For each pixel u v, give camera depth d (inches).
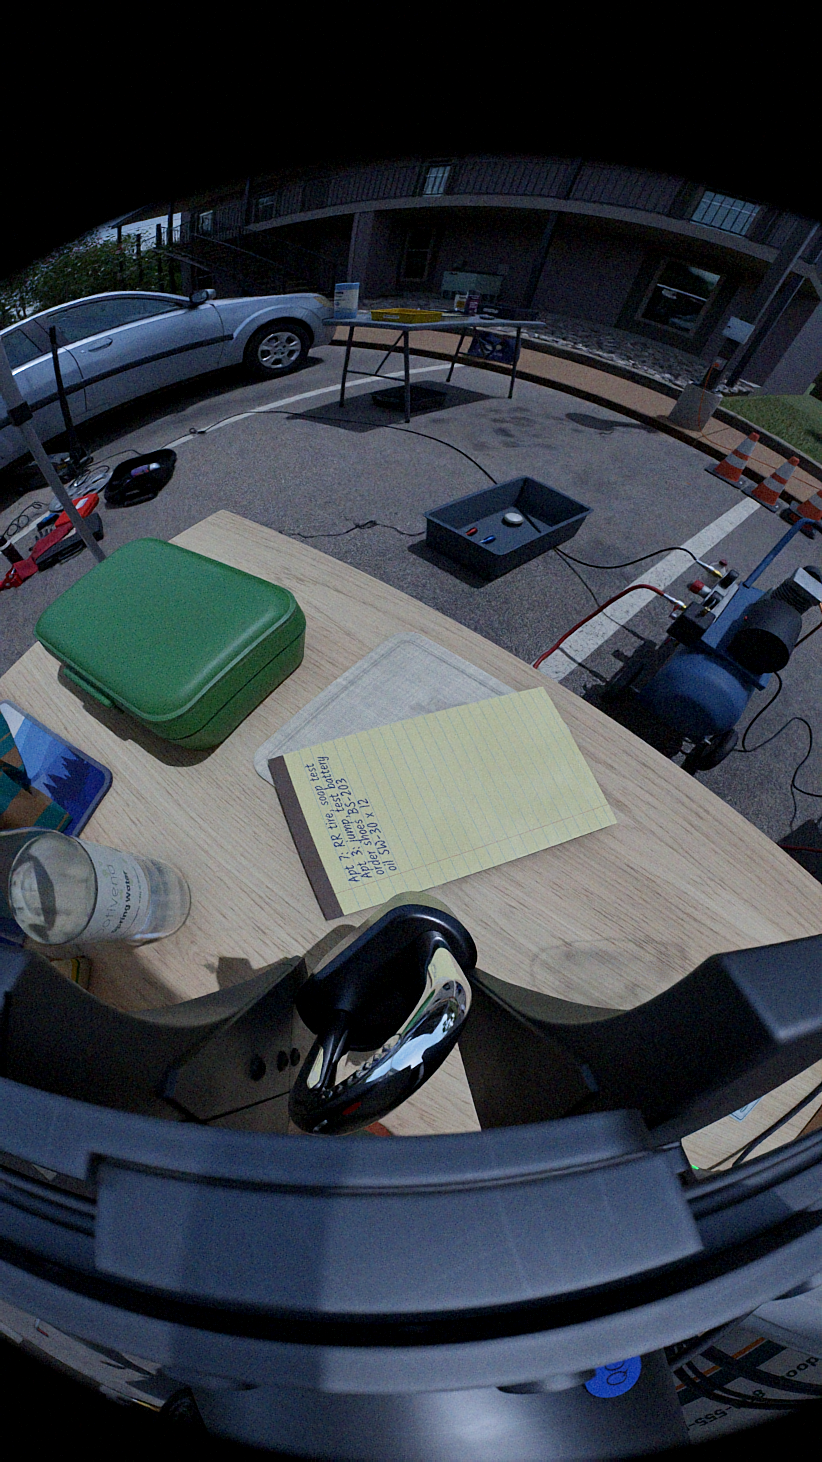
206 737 10.84
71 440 46.07
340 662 13.09
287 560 14.01
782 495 83.09
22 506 53.06
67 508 19.65
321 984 4.21
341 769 11.80
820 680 62.33
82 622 9.29
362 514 58.19
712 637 40.03
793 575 34.71
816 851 49.74
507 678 13.68
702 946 12.22
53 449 60.64
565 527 56.14
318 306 54.46
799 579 34.11
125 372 42.14
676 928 12.26
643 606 59.64
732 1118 10.75
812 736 57.77
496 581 56.95
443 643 13.74
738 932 12.49
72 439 45.96
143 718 9.23
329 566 14.12
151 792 11.27
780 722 57.70
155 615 9.62
